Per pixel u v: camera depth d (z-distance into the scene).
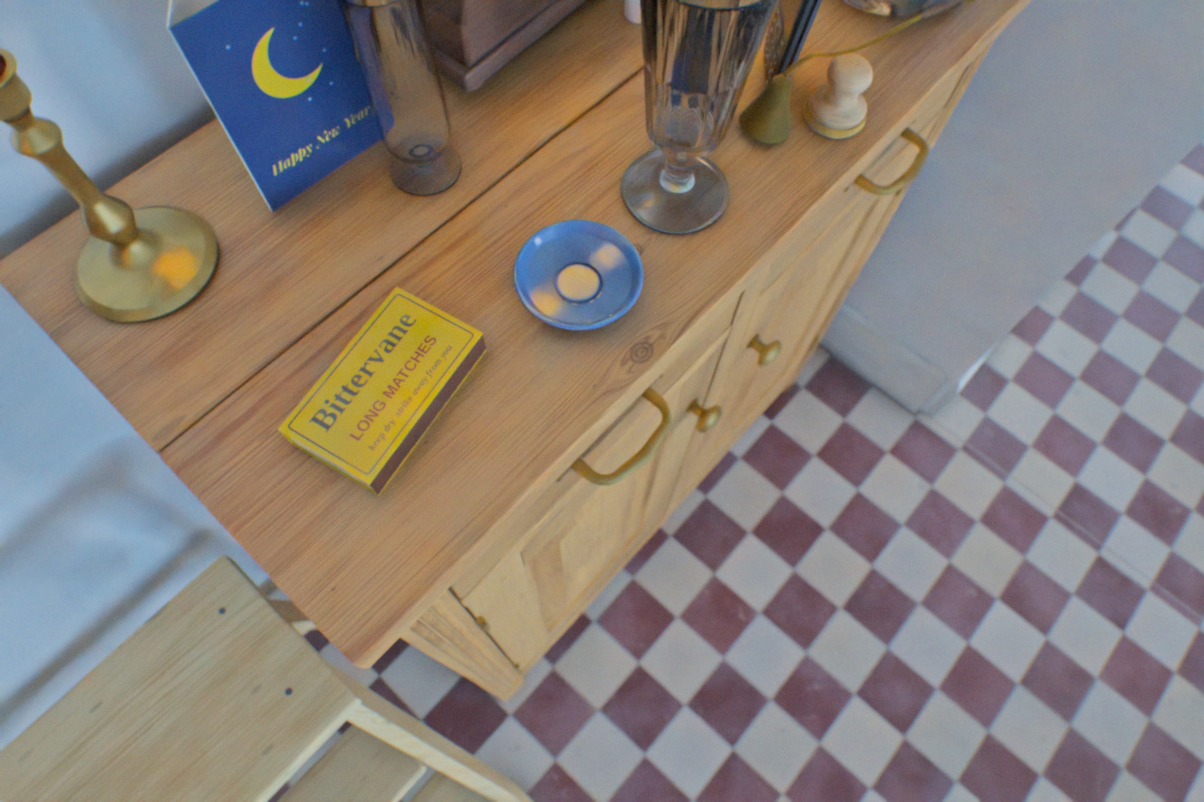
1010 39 0.876
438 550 0.430
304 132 0.495
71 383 0.635
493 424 0.463
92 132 0.514
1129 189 0.901
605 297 0.494
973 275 1.159
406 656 1.255
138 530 0.829
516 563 0.645
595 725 1.224
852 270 1.105
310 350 0.478
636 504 0.982
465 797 0.979
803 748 1.222
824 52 0.544
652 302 0.503
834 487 1.409
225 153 0.541
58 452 0.671
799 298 0.904
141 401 0.460
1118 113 0.850
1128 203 0.914
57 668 0.875
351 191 0.532
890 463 1.433
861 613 1.315
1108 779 1.219
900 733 1.237
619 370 0.481
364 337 0.459
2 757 0.587
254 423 0.457
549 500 0.592
